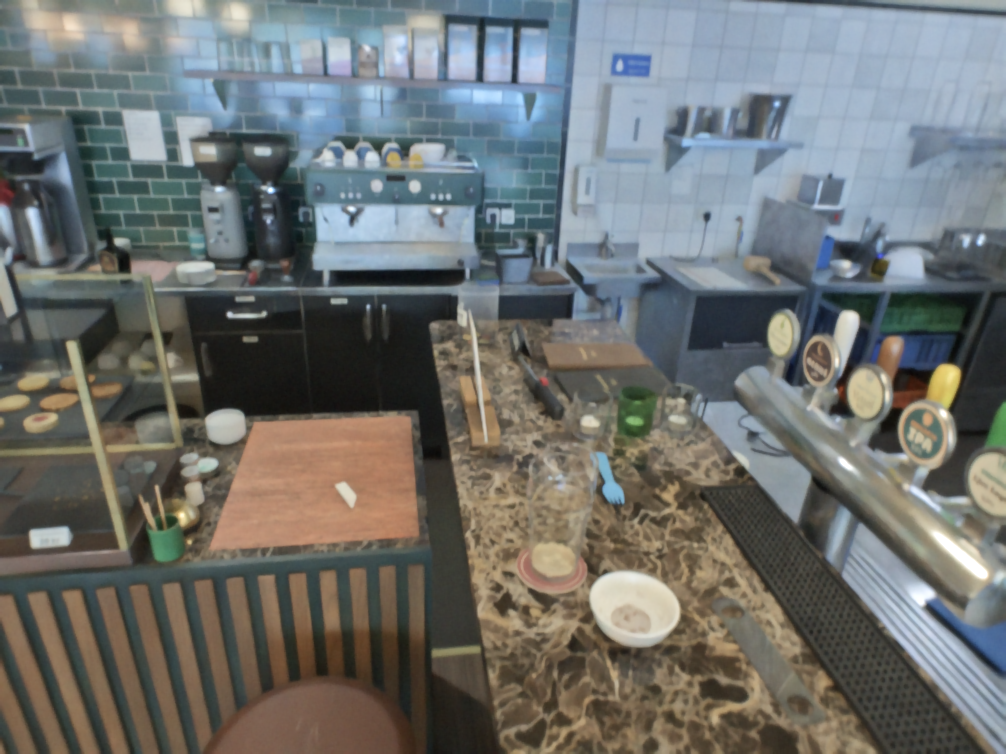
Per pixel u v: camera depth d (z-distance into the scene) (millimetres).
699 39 3183
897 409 3994
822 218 3093
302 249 3317
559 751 647
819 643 779
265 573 1245
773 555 920
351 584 1278
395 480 1486
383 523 1346
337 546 1279
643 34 3133
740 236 3659
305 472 1499
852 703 702
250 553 1251
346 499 1371
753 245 3687
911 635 1136
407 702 1455
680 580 872
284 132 3075
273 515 1354
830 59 3321
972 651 1108
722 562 908
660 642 776
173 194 3113
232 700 1360
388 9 2927
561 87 3178
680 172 3446
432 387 3070
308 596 1278
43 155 2580
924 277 3330
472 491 1034
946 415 782
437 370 1436
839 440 956
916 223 3796
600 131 3275
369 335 2874
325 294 2781
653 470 1110
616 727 673
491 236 3439
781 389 1101
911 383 3781
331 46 2828
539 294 3006
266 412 2993
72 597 1191
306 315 2828
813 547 945
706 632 793
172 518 1239
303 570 1256
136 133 2975
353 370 2971
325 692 1173
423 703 1453
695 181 3484
